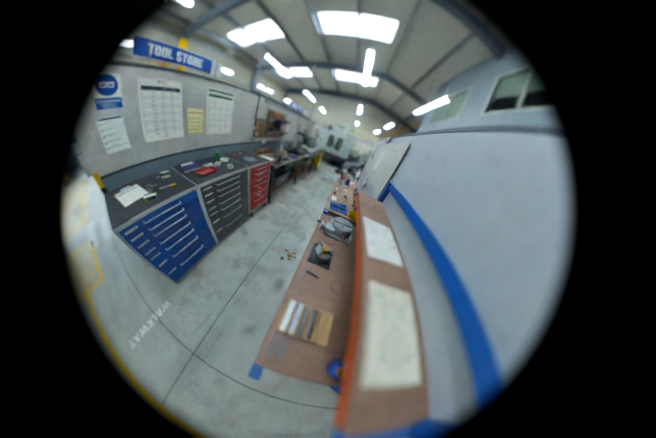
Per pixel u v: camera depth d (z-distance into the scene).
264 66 4.380
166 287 0.667
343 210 1.465
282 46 2.991
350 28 1.756
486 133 0.201
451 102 1.851
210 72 0.646
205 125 0.979
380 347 0.190
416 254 0.443
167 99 0.450
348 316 0.546
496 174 0.173
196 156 1.069
